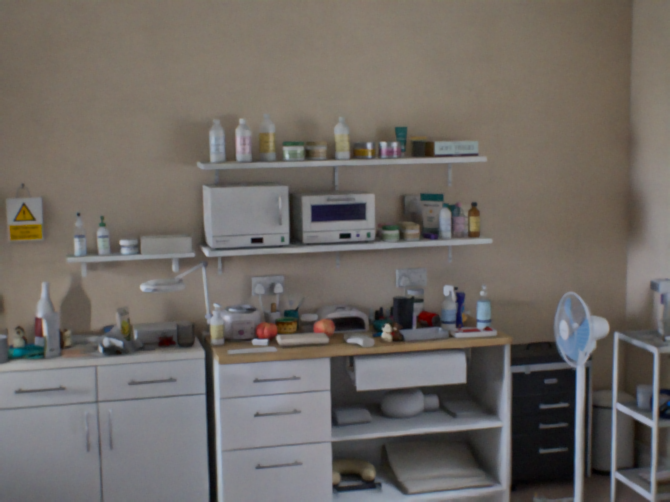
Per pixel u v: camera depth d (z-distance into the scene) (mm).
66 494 4475
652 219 5180
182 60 4793
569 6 5192
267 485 4551
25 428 4401
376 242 4820
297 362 4513
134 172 4805
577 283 5388
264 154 4766
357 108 5008
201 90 4829
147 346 4653
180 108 4817
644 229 5258
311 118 4963
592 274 5401
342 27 4944
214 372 4567
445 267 5211
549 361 5007
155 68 4769
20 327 4699
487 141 5180
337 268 5083
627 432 5259
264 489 4550
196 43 4798
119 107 4754
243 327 4707
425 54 5053
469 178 5182
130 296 4870
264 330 4686
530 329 5359
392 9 4988
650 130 5159
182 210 4877
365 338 4573
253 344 4642
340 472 5028
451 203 5177
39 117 4679
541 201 5286
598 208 5363
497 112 5173
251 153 4740
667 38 4975
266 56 4878
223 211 4609
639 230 5305
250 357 4450
